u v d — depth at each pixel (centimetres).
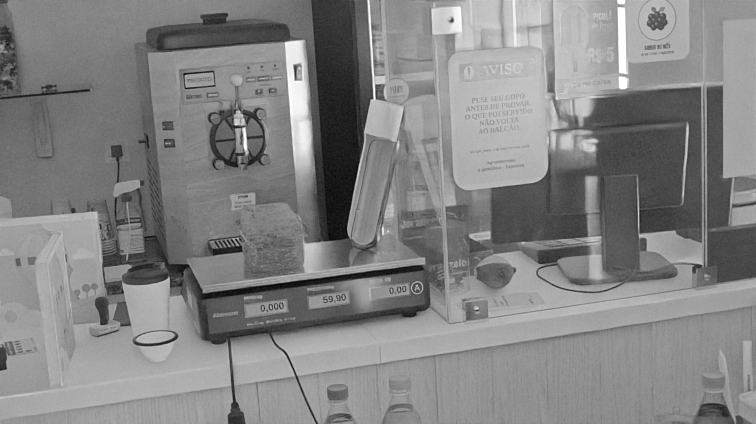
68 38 388.3
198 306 213.2
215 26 355.0
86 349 218.6
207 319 213.0
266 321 215.7
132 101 397.6
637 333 228.8
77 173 397.3
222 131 344.9
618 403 230.6
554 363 225.2
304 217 360.3
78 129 394.7
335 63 379.2
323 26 389.5
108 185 400.7
